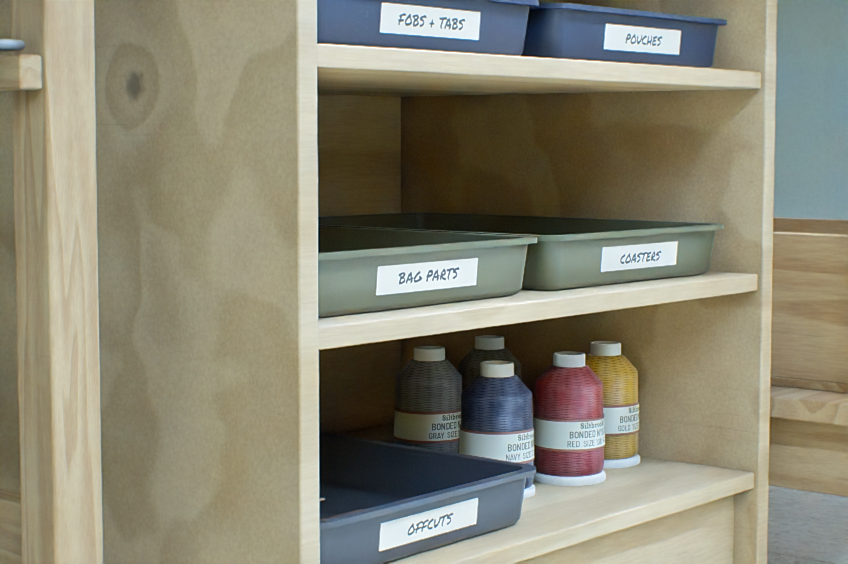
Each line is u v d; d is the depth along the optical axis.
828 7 2.517
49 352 1.025
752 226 1.484
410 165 1.745
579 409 1.437
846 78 2.574
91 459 1.051
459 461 1.337
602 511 1.340
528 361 1.659
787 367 1.609
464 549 1.216
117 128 1.145
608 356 1.525
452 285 1.206
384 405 1.755
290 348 1.047
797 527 1.886
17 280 1.042
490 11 1.221
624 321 1.581
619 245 1.364
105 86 1.151
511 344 1.672
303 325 1.043
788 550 1.780
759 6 1.465
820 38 2.503
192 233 1.101
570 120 1.607
